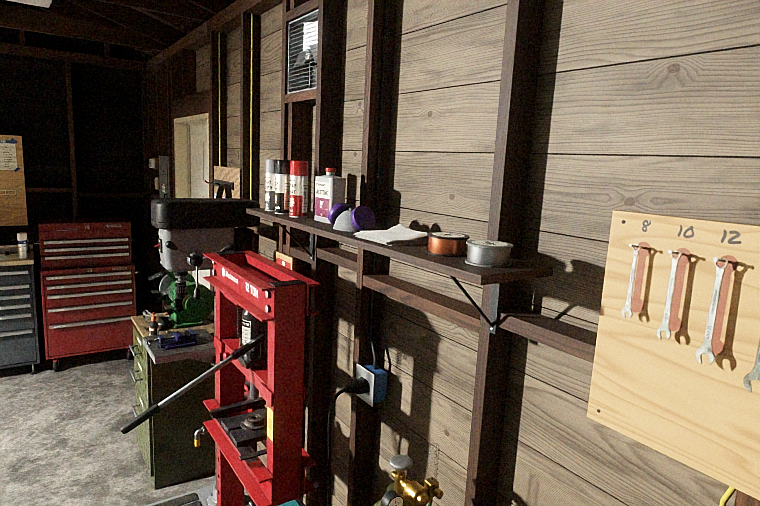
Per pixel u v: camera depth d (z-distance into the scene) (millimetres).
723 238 833
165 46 4085
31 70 4255
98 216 4712
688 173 973
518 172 1262
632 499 1104
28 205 4400
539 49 1230
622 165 1080
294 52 2221
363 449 1933
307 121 2235
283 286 1536
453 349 1554
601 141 1116
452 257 1188
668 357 917
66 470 2945
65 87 4405
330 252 1986
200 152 3740
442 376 1604
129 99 4692
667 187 1007
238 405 2011
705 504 982
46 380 4063
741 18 888
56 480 2852
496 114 1359
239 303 1662
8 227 4348
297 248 2258
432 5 1544
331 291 2148
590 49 1125
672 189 999
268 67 2589
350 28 1931
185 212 2234
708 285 856
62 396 3816
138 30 3883
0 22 3494
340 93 2016
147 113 4715
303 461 1704
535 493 1324
